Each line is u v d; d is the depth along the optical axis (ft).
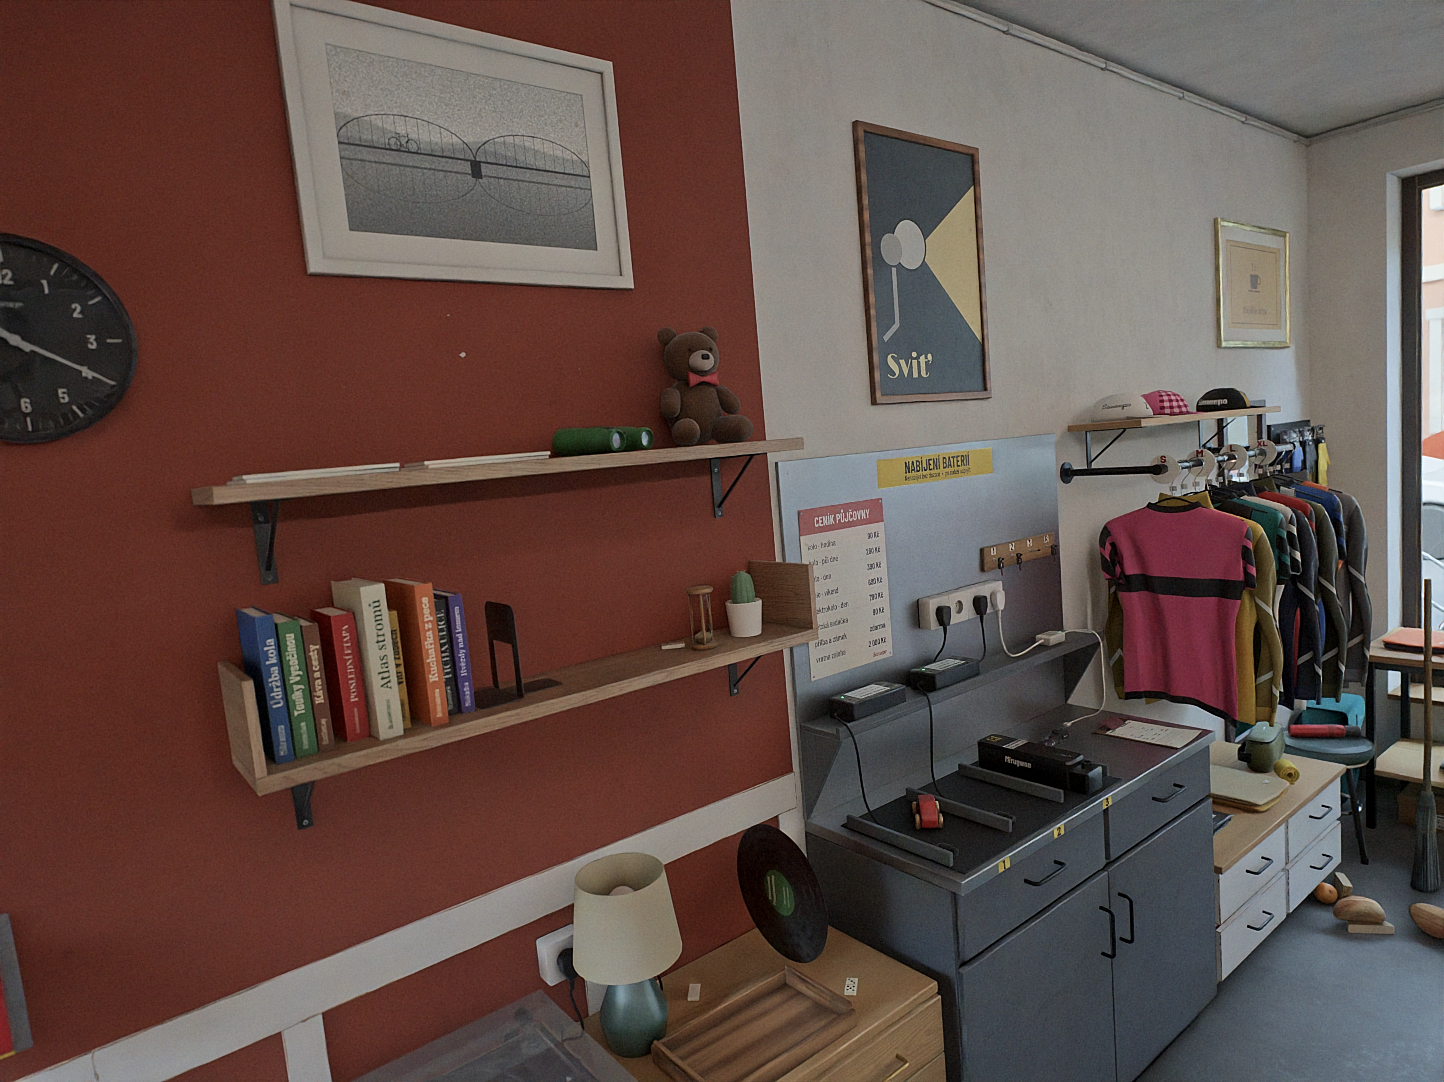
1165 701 10.912
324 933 4.852
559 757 5.716
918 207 7.682
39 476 4.019
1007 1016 6.341
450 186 5.119
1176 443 10.866
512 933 5.551
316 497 4.752
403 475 4.389
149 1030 4.341
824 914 5.911
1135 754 7.835
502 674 5.451
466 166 5.174
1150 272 10.323
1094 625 9.804
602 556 5.865
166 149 4.279
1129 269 10.021
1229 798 9.819
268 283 4.574
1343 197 12.833
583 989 5.885
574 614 5.749
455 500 5.230
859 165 7.186
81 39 4.061
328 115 4.694
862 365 7.358
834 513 7.135
